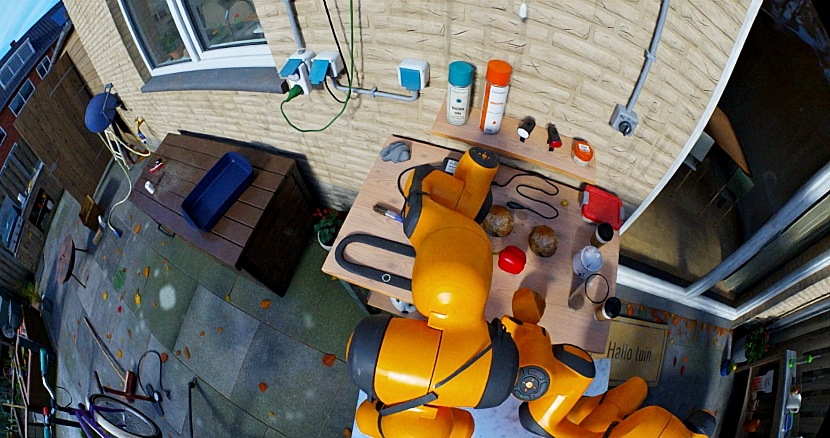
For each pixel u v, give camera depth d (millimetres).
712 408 900
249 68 1229
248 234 1362
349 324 1738
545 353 456
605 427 459
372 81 1025
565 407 424
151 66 1411
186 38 1113
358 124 1257
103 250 2109
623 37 496
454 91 812
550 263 929
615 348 1473
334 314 1770
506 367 326
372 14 772
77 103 1737
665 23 360
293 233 1770
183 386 1542
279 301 1822
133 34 1082
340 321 1749
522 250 958
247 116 1466
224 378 1591
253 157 1577
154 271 1964
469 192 653
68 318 1722
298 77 967
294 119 1369
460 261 371
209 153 1640
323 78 930
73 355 1503
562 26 578
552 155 857
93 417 514
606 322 813
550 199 1034
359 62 961
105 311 1794
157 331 1730
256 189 1475
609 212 931
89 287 1915
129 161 2662
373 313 1612
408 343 347
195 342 1701
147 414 1380
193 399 1502
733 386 874
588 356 459
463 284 356
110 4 710
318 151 1535
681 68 430
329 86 1107
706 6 198
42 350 349
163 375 1567
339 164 1573
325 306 1794
